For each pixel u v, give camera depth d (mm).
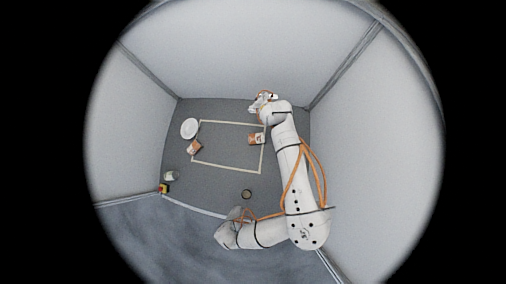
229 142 734
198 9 168
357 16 133
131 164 397
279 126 258
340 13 150
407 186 111
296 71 468
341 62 339
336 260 232
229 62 446
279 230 237
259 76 543
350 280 131
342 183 359
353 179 304
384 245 109
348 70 337
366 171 252
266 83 597
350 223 255
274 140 262
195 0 133
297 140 241
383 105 196
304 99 699
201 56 391
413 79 88
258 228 254
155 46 257
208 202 650
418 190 82
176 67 433
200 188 666
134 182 409
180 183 662
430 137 68
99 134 177
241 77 559
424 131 82
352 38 215
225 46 350
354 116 330
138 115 424
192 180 672
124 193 318
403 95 126
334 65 369
